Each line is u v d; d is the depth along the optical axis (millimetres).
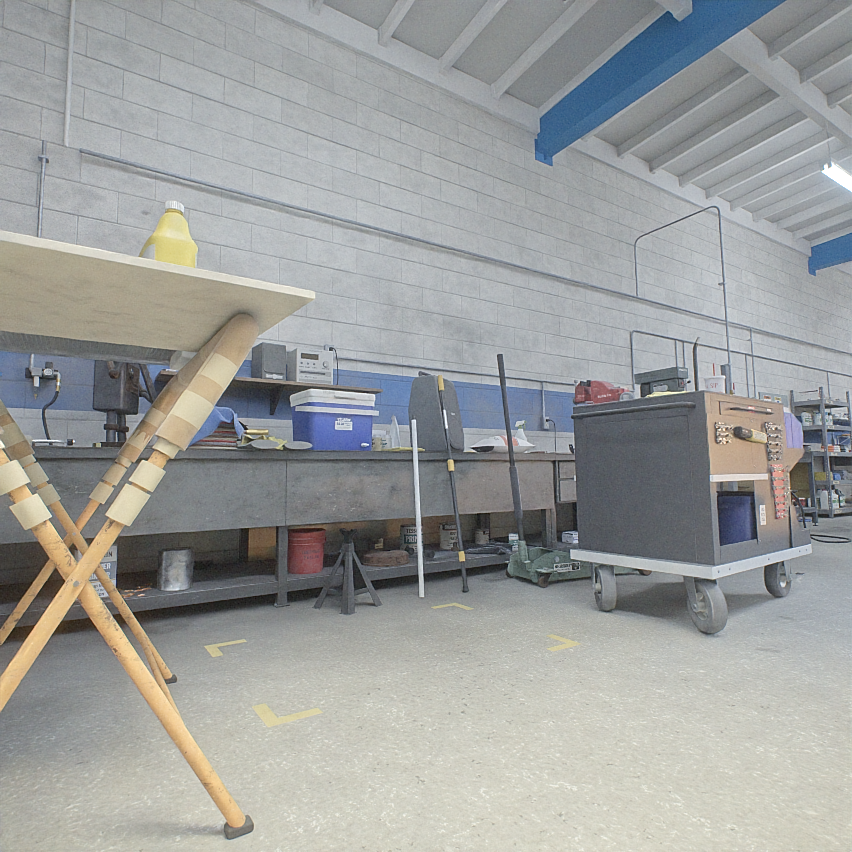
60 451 2323
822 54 4916
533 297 5237
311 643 2207
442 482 3417
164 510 2545
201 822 1075
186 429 999
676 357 6436
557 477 3990
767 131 5898
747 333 7439
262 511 2792
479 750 1341
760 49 4696
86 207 3243
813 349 8532
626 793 1155
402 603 2869
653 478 2488
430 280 4584
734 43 4442
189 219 3560
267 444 2737
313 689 1734
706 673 1830
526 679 1796
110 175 3328
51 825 1072
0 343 1596
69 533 1687
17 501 895
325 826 1058
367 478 3134
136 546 3231
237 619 2589
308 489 2936
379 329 4271
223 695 1696
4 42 3092
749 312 7520
